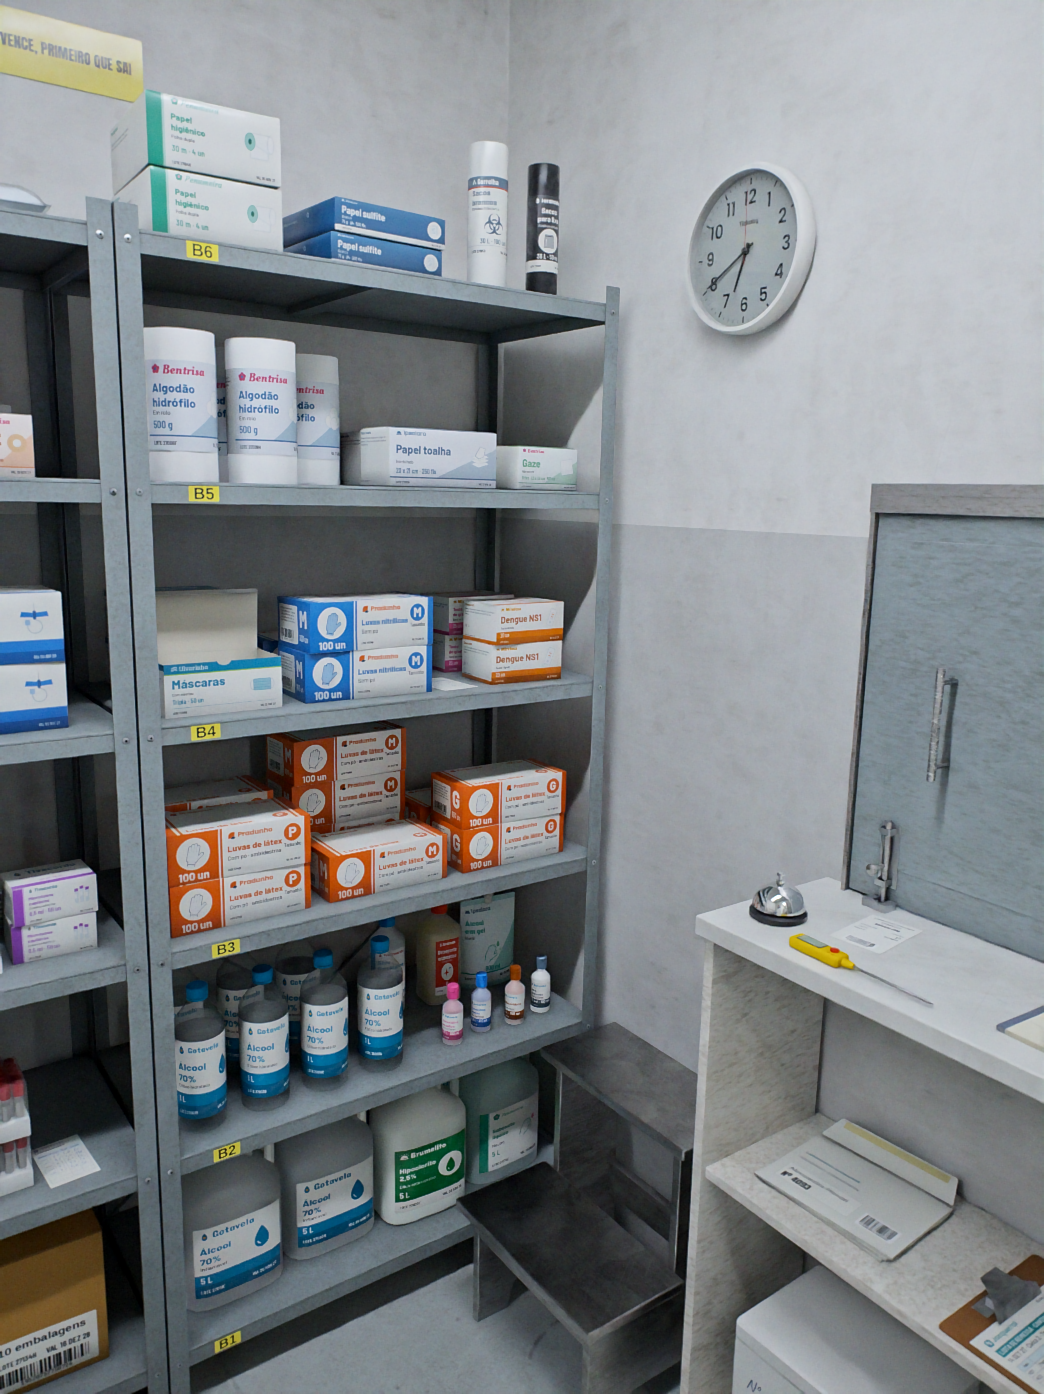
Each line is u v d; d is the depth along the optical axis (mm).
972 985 1346
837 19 1565
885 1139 1680
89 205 1408
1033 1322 1331
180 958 1659
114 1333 1814
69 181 1780
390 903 1873
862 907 1596
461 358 2270
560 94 2092
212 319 1953
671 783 2012
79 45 1753
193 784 1960
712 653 1893
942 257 1464
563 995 2366
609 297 1930
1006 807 1431
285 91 1963
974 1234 1493
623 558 2066
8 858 1900
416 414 2229
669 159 1868
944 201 1454
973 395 1445
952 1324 1325
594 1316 1705
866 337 1574
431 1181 2109
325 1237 2006
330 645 1766
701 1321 1690
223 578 2045
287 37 1949
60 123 1758
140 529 1514
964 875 1493
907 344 1520
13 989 1519
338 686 1795
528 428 2279
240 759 2126
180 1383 1780
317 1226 1992
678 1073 1964
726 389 1809
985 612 1430
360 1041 1984
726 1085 1628
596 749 2092
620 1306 1728
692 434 1884
